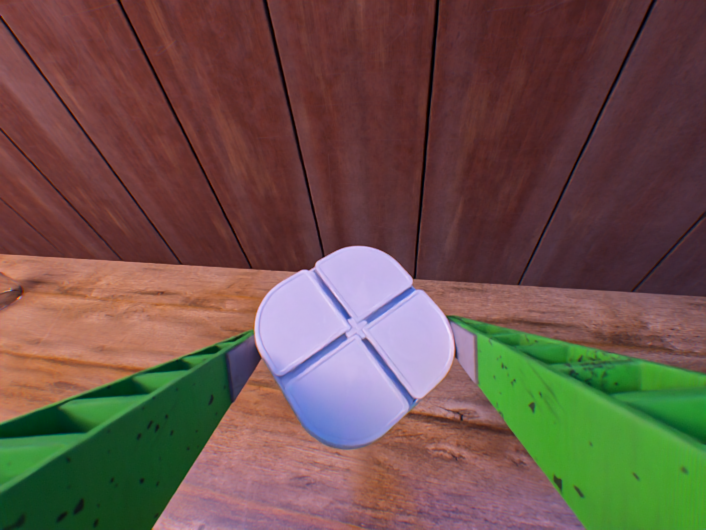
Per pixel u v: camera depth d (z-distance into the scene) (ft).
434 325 0.341
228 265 2.105
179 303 1.424
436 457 0.859
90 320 1.398
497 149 1.212
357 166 1.378
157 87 1.272
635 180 1.210
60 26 1.163
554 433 0.175
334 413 0.281
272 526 0.781
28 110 1.463
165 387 0.195
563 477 0.169
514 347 0.228
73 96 1.370
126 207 1.849
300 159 1.407
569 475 0.164
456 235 1.563
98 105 1.381
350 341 0.319
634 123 1.068
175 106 1.320
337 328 0.326
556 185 1.277
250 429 0.966
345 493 0.818
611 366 0.180
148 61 1.208
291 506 0.808
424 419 0.938
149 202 1.785
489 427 0.903
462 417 0.931
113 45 1.180
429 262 1.740
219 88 1.230
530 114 1.101
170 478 0.190
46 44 1.222
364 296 0.350
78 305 1.482
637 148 1.125
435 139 1.226
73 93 1.359
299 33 1.046
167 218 1.860
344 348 0.315
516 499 0.774
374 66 1.079
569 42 0.938
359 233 1.674
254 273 1.533
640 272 1.536
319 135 1.302
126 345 1.268
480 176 1.307
